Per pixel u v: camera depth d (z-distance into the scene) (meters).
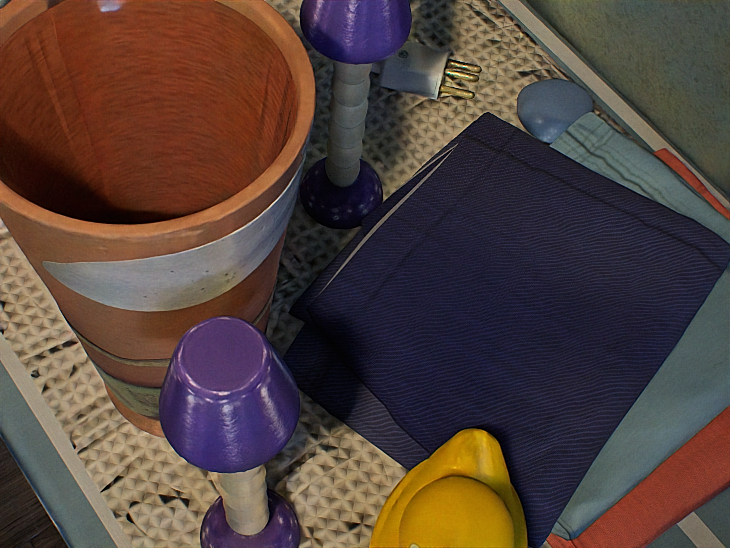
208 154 0.445
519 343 0.519
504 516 0.415
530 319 0.525
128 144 0.441
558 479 0.484
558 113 0.598
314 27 0.459
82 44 0.398
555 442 0.489
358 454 0.512
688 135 0.695
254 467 0.369
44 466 0.502
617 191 0.554
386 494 0.503
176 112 0.432
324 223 0.573
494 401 0.508
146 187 0.461
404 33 0.466
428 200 0.572
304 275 0.560
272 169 0.344
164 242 0.334
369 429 0.516
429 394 0.517
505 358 0.516
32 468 0.503
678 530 0.503
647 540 0.489
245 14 0.385
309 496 0.500
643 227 0.541
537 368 0.510
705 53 0.648
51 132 0.410
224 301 0.390
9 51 0.374
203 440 0.356
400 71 0.611
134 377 0.439
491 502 0.414
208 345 0.349
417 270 0.546
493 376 0.513
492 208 0.563
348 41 0.455
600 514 0.487
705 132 0.681
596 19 0.714
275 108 0.395
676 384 0.512
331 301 0.544
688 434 0.502
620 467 0.492
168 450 0.507
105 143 0.435
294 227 0.574
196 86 0.420
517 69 0.637
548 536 0.494
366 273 0.550
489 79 0.632
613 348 0.507
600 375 0.499
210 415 0.346
